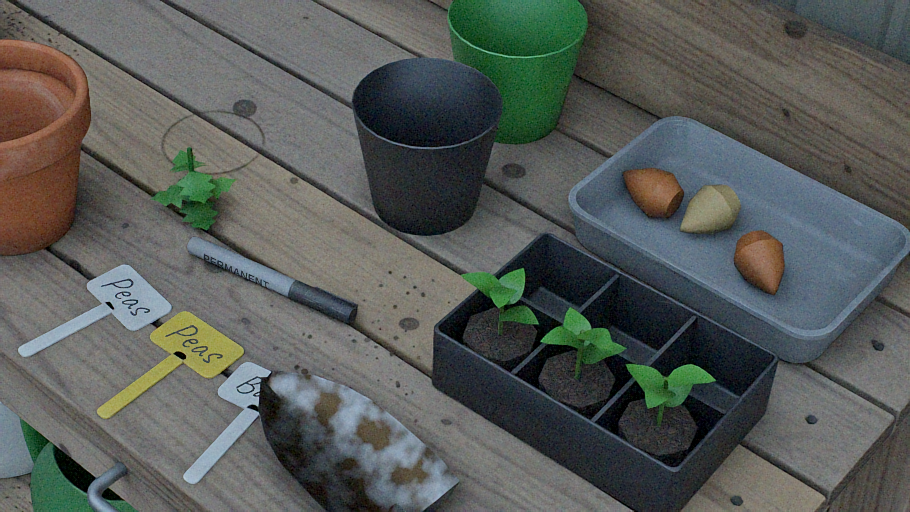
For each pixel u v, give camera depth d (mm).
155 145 1238
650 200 1164
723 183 1220
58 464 1671
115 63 1324
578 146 1255
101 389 1046
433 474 980
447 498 972
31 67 1141
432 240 1167
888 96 1119
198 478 991
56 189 1108
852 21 1184
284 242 1160
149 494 1075
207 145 1240
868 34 1180
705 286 1085
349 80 1310
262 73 1313
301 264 1143
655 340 1081
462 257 1154
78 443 1113
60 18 1362
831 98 1154
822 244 1175
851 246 1168
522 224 1183
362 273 1138
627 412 986
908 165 1139
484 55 1186
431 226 1162
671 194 1163
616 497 990
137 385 1047
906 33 1155
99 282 1119
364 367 1069
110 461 1091
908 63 1170
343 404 1019
